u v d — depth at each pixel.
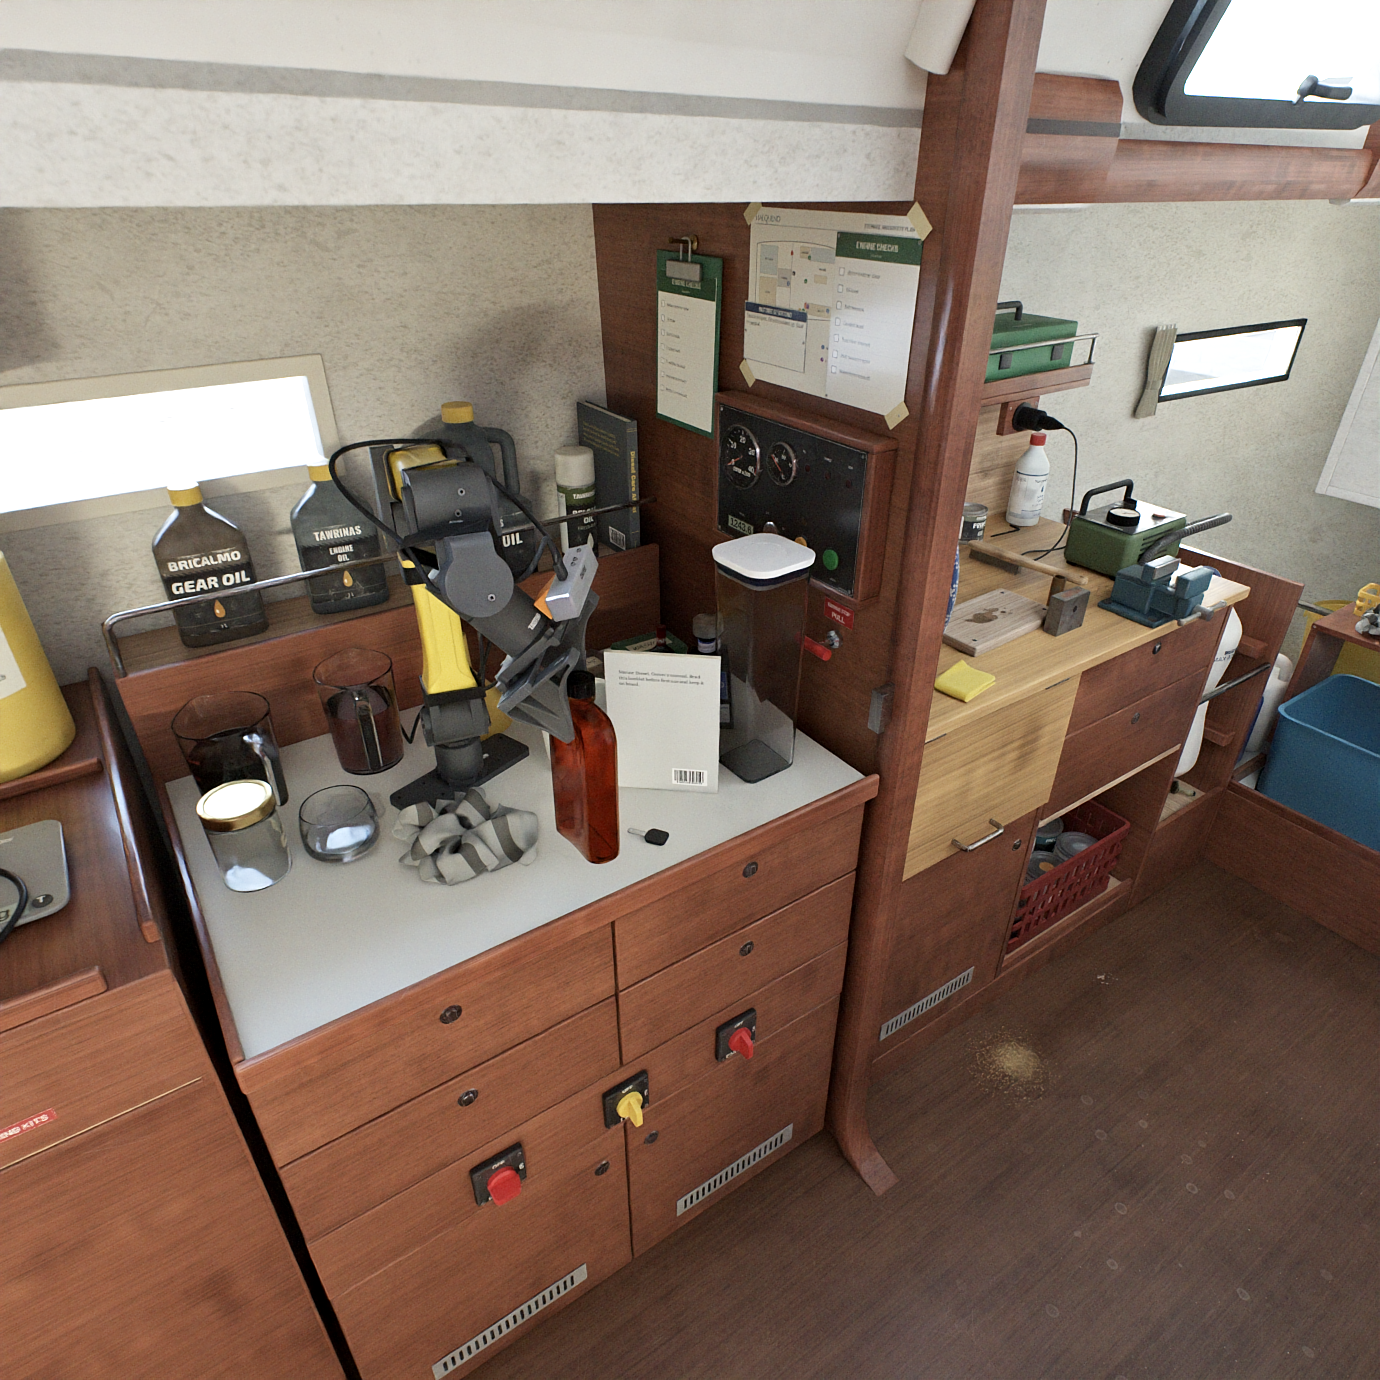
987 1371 1.380
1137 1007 1.967
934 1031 1.864
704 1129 1.414
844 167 0.885
